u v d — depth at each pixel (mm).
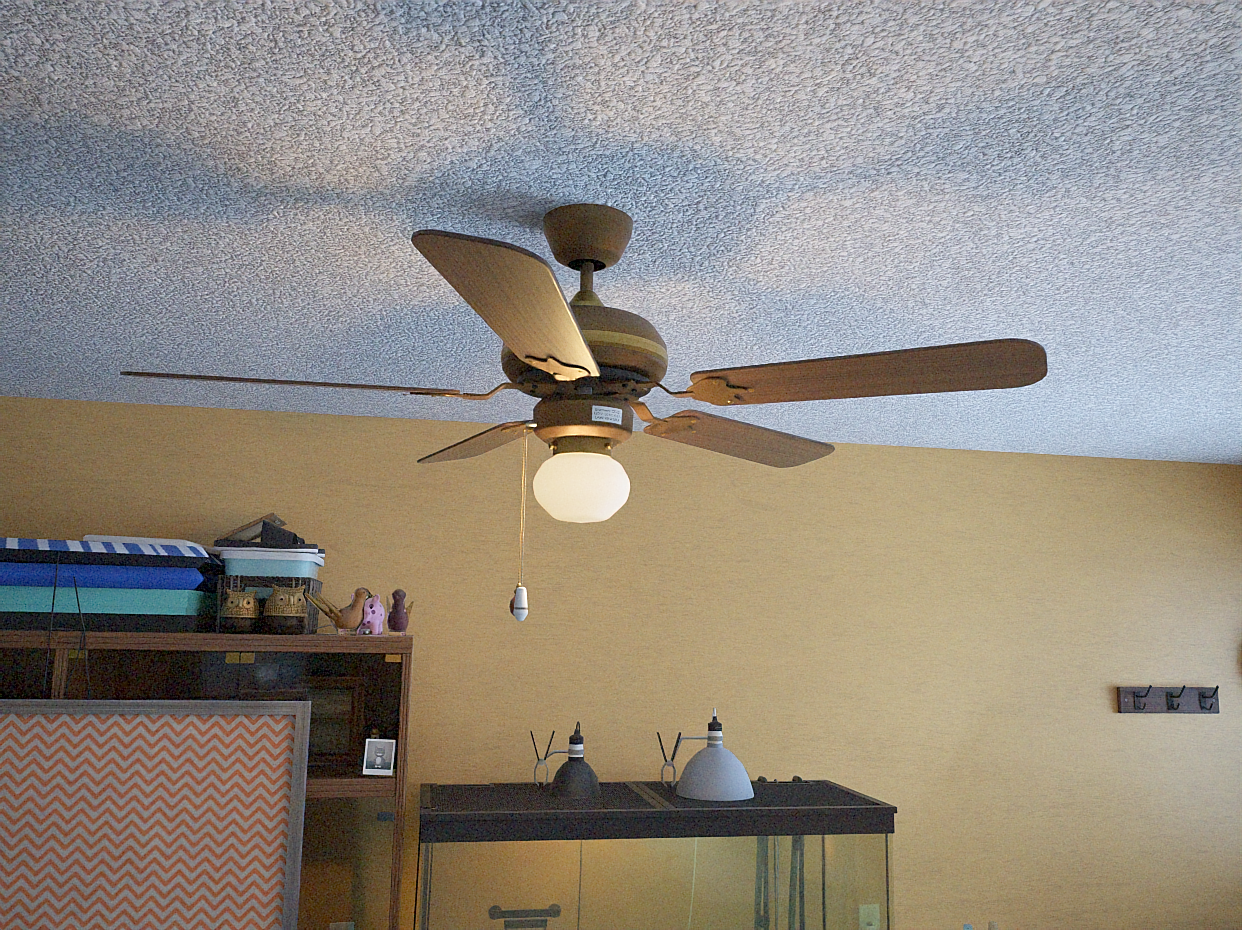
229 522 2991
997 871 3277
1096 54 1105
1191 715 3493
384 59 1141
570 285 1885
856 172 1399
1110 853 3360
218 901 2306
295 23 1076
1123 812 3391
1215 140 1290
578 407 1464
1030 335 2144
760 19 1053
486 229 1626
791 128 1280
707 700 3181
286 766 2375
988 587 3421
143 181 1471
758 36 1083
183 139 1340
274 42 1112
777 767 3191
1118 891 3346
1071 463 3552
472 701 3045
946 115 1241
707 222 1581
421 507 3103
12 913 2230
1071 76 1149
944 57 1116
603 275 1828
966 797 3295
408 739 2764
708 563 3249
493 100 1226
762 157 1360
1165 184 1418
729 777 2727
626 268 1790
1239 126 1254
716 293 1914
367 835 2933
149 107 1258
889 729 3280
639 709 3137
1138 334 2123
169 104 1250
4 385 2791
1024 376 1305
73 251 1758
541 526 3164
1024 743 3361
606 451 1506
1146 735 3450
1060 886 3310
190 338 2289
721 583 3247
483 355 2386
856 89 1185
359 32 1090
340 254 1749
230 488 3005
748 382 1416
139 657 2835
